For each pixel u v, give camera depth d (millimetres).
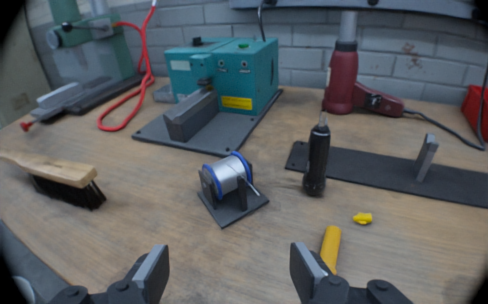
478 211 324
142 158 502
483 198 337
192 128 533
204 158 489
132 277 101
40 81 1372
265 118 620
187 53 578
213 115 610
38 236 336
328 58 735
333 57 556
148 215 370
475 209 328
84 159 512
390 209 349
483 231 293
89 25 728
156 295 106
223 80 582
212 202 356
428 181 383
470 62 574
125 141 566
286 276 279
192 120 527
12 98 1222
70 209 386
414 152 462
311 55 750
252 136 549
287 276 279
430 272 261
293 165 441
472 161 423
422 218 329
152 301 99
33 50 1280
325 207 363
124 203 394
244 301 257
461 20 529
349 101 596
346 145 497
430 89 662
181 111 524
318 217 349
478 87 554
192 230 343
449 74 617
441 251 282
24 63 1247
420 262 274
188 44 660
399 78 683
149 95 818
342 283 92
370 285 90
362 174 411
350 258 291
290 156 467
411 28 598
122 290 84
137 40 975
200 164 472
